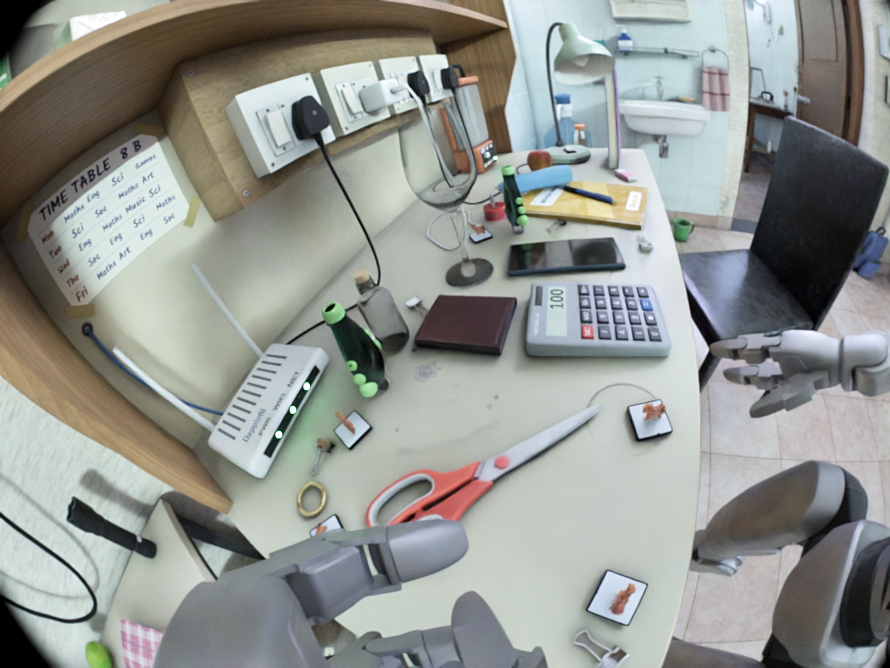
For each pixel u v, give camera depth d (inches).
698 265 29.84
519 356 11.96
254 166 10.09
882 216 26.66
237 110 8.07
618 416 9.12
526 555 6.88
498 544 7.29
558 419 9.66
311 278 19.34
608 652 4.25
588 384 10.28
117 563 6.31
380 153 23.04
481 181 28.21
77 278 6.16
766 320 21.94
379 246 22.60
